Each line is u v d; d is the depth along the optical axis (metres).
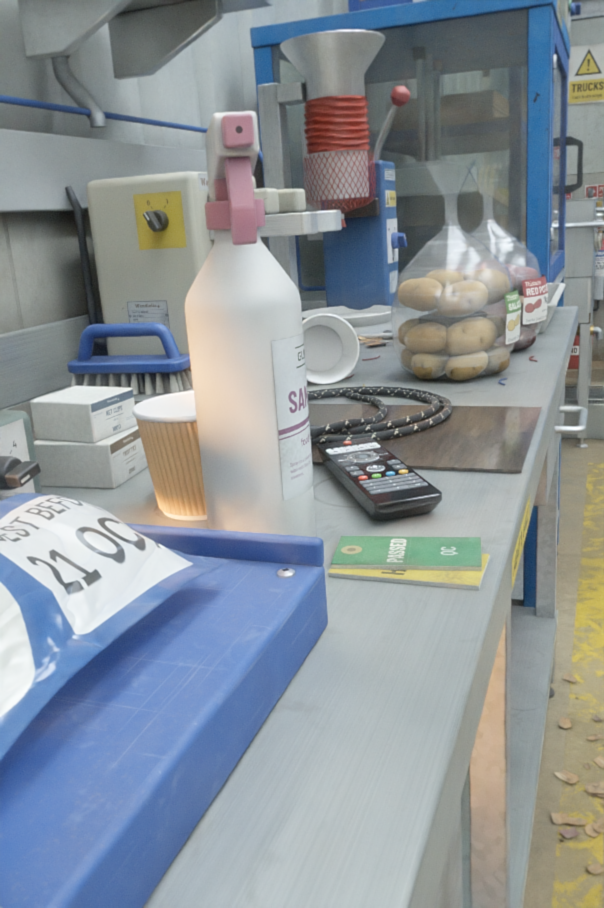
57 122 1.319
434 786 0.310
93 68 1.358
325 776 0.320
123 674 0.331
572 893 1.311
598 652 1.995
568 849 1.400
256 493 0.506
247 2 1.268
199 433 0.520
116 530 0.364
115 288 1.153
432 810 0.299
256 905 0.262
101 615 0.326
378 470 0.628
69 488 0.700
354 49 1.366
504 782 0.866
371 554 0.508
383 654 0.405
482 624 0.427
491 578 0.478
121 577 0.345
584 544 2.618
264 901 0.263
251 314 0.476
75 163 1.172
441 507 0.596
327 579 0.492
